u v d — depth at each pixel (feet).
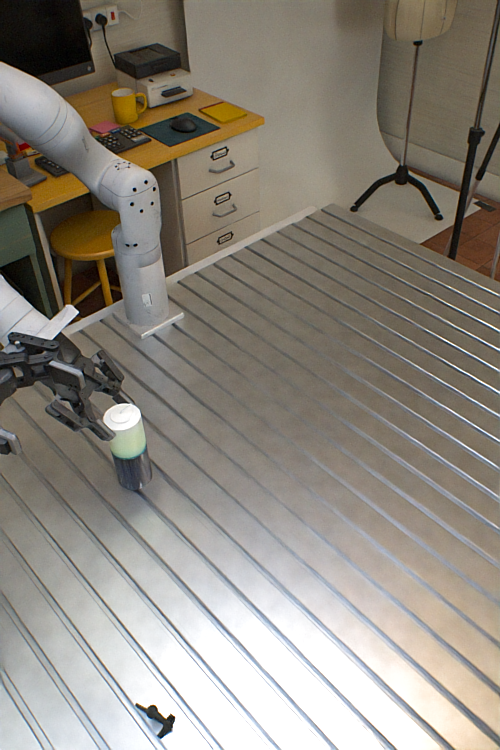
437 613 3.163
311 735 2.795
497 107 10.589
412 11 9.001
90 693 2.951
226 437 4.010
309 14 10.090
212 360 4.514
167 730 2.810
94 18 8.368
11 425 4.143
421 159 12.081
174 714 2.875
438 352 4.492
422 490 3.679
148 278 4.501
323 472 3.793
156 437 4.029
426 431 3.988
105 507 3.671
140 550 3.467
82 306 9.597
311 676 2.971
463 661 3.028
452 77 10.938
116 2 8.592
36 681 2.998
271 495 3.727
